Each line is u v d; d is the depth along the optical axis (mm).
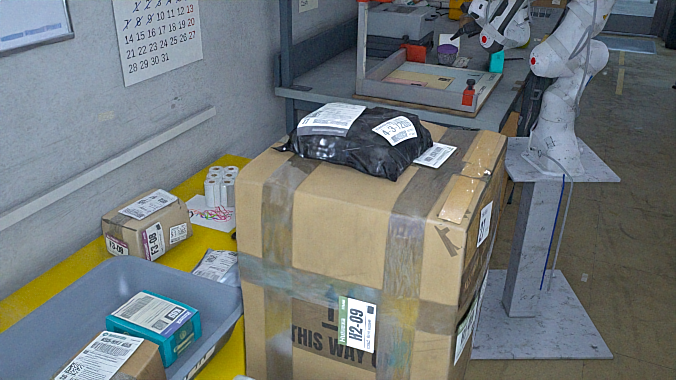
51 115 1177
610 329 2197
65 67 1184
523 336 2137
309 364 783
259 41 1842
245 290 783
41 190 1193
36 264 1220
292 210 687
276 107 2034
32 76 1119
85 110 1255
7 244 1145
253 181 701
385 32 2232
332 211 667
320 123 741
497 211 831
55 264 1267
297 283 729
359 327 714
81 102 1241
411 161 731
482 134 831
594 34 1697
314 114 760
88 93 1253
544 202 1997
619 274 2511
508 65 2235
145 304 1025
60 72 1176
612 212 2988
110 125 1331
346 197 665
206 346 923
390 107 1807
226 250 1298
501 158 795
